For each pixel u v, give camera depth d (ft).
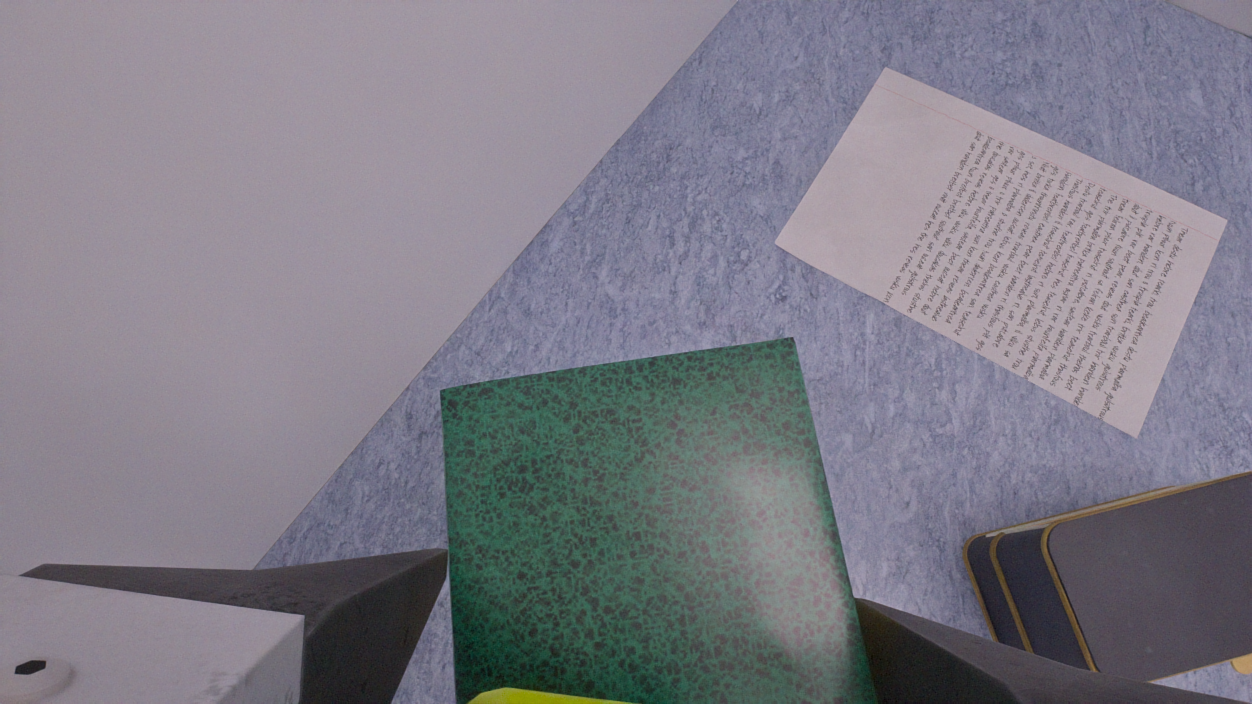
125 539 0.843
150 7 0.531
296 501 1.135
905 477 1.125
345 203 0.839
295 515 1.158
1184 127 1.318
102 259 0.615
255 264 0.773
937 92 1.378
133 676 0.198
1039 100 1.359
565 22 1.008
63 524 0.747
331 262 0.878
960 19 1.440
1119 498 1.085
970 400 1.162
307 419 1.030
